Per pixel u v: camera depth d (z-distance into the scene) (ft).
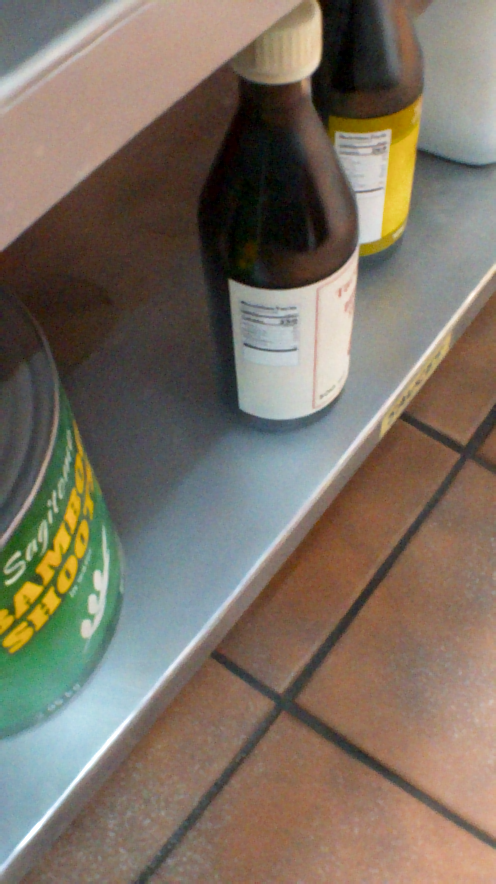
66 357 1.644
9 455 0.982
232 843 1.639
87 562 1.170
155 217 1.807
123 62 0.556
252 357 1.359
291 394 1.430
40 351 1.052
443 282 1.692
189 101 1.984
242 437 1.544
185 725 1.759
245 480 1.503
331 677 1.793
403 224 1.662
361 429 1.541
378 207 1.558
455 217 1.775
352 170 1.475
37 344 1.057
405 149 1.477
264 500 1.484
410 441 2.054
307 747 1.726
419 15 1.582
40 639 1.121
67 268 1.751
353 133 1.408
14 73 0.492
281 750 1.725
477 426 2.070
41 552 1.015
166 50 0.583
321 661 1.815
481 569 1.892
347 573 1.903
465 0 1.509
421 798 1.671
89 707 1.325
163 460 1.529
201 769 1.714
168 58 0.590
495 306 2.234
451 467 2.021
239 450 1.532
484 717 1.734
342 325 1.353
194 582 1.418
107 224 1.804
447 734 1.722
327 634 1.842
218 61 0.637
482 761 1.690
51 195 0.571
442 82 1.683
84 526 1.135
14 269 1.757
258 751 1.726
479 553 1.911
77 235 1.793
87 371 1.627
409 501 1.979
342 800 1.670
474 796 1.657
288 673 1.802
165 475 1.515
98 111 0.563
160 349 1.643
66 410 1.061
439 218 1.775
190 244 1.766
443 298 1.673
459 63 1.628
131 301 1.702
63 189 0.577
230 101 1.978
